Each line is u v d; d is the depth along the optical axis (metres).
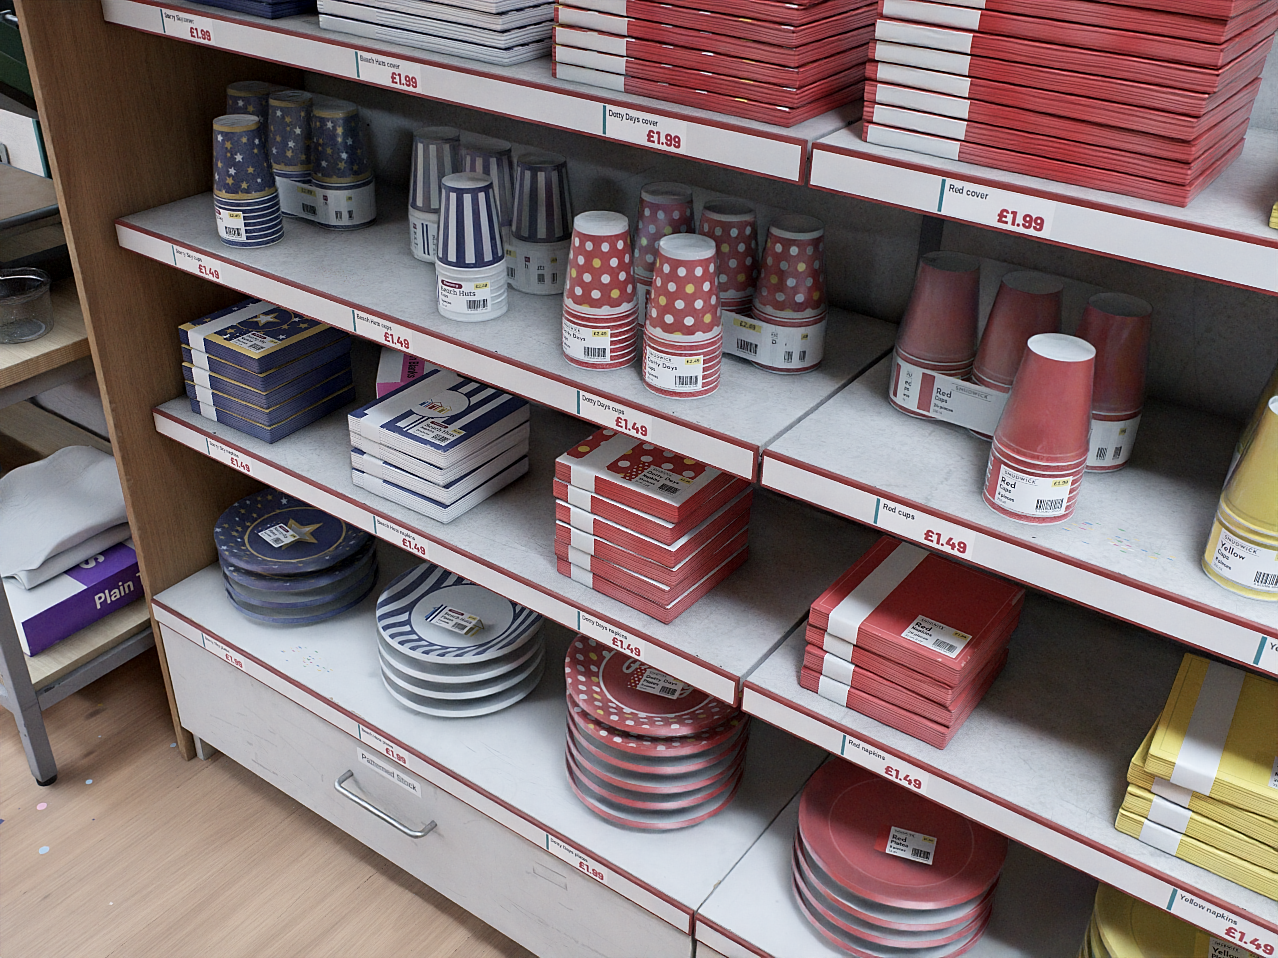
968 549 1.095
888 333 1.414
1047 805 1.188
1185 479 1.156
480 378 1.372
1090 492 1.132
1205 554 1.027
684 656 1.366
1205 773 1.081
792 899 1.463
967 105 1.004
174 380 1.833
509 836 1.612
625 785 1.498
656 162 1.542
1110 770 1.230
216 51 1.715
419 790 1.695
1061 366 1.018
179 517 1.922
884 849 1.375
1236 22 0.889
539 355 1.346
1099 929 1.228
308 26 1.401
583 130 1.201
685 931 1.464
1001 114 0.991
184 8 1.468
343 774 1.777
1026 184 0.982
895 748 1.251
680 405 1.256
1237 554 0.990
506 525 1.573
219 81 1.734
